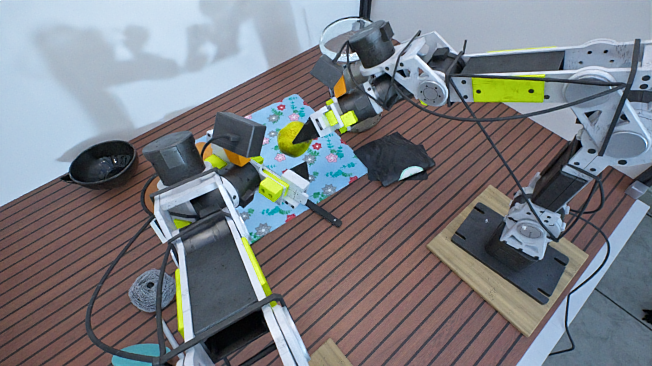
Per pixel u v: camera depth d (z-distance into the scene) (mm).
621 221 768
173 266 708
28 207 793
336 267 705
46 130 756
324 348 607
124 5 703
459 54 481
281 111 968
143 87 843
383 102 556
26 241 743
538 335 631
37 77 682
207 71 937
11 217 778
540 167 853
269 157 871
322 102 995
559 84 391
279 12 972
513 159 869
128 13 718
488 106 982
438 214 777
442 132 924
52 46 666
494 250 677
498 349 615
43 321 647
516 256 643
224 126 457
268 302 241
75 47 693
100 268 707
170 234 353
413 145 876
